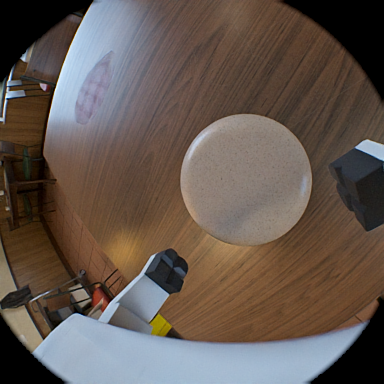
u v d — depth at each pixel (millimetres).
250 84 134
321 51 93
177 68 166
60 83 322
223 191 86
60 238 2495
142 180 220
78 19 377
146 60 184
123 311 59
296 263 141
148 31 173
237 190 82
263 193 76
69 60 291
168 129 186
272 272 155
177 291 72
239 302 179
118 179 245
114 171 247
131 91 205
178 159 187
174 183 195
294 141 67
